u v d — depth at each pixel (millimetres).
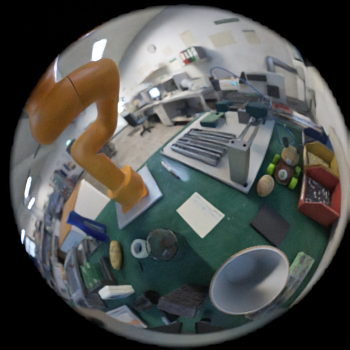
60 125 64
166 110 2294
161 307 65
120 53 1404
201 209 262
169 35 776
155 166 457
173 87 1999
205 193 286
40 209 2665
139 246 254
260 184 194
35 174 1907
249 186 229
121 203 327
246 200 226
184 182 339
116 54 1332
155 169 444
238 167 202
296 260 72
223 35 465
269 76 335
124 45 1046
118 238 299
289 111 364
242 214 211
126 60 1877
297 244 98
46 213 1763
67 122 76
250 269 126
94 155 232
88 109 4178
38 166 2070
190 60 1123
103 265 219
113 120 211
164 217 290
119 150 3467
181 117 2287
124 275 201
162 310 62
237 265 145
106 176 269
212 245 197
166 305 67
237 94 577
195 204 278
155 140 2518
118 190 308
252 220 183
